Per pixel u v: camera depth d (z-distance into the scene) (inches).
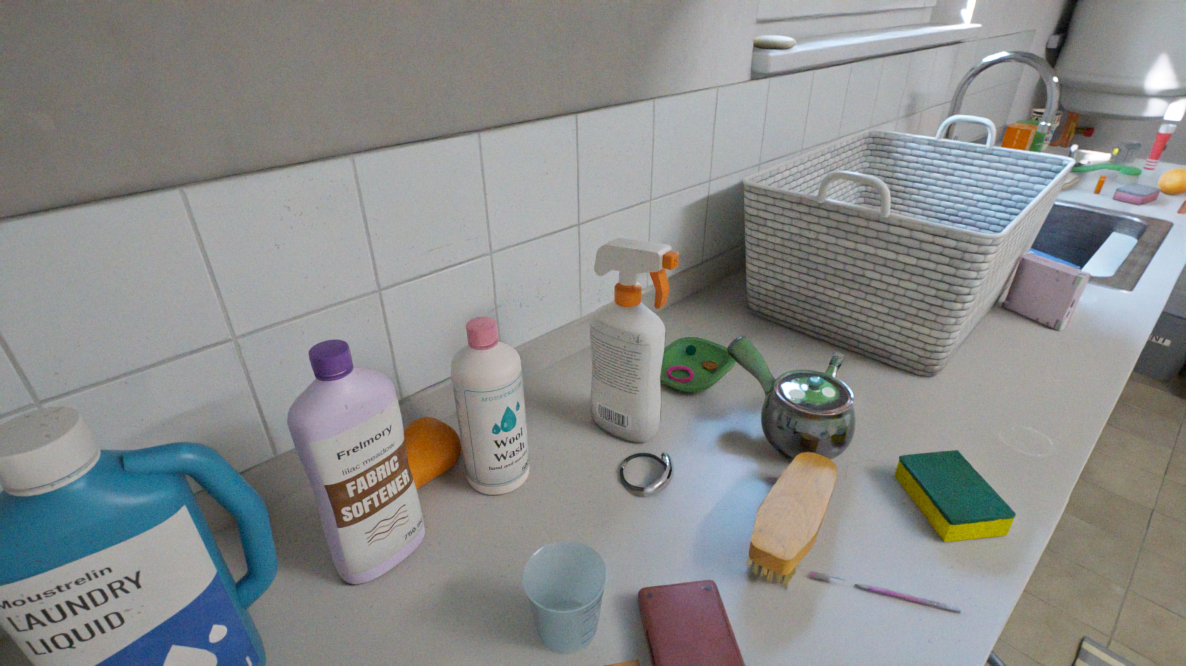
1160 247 50.76
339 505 20.70
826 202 33.38
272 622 21.49
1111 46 78.34
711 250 43.86
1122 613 61.02
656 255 24.69
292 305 24.15
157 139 19.46
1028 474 27.67
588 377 34.63
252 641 19.12
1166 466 79.37
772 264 37.77
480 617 21.63
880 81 52.80
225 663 18.18
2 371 18.61
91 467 14.59
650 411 28.67
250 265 22.51
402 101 24.56
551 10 27.82
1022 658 57.07
